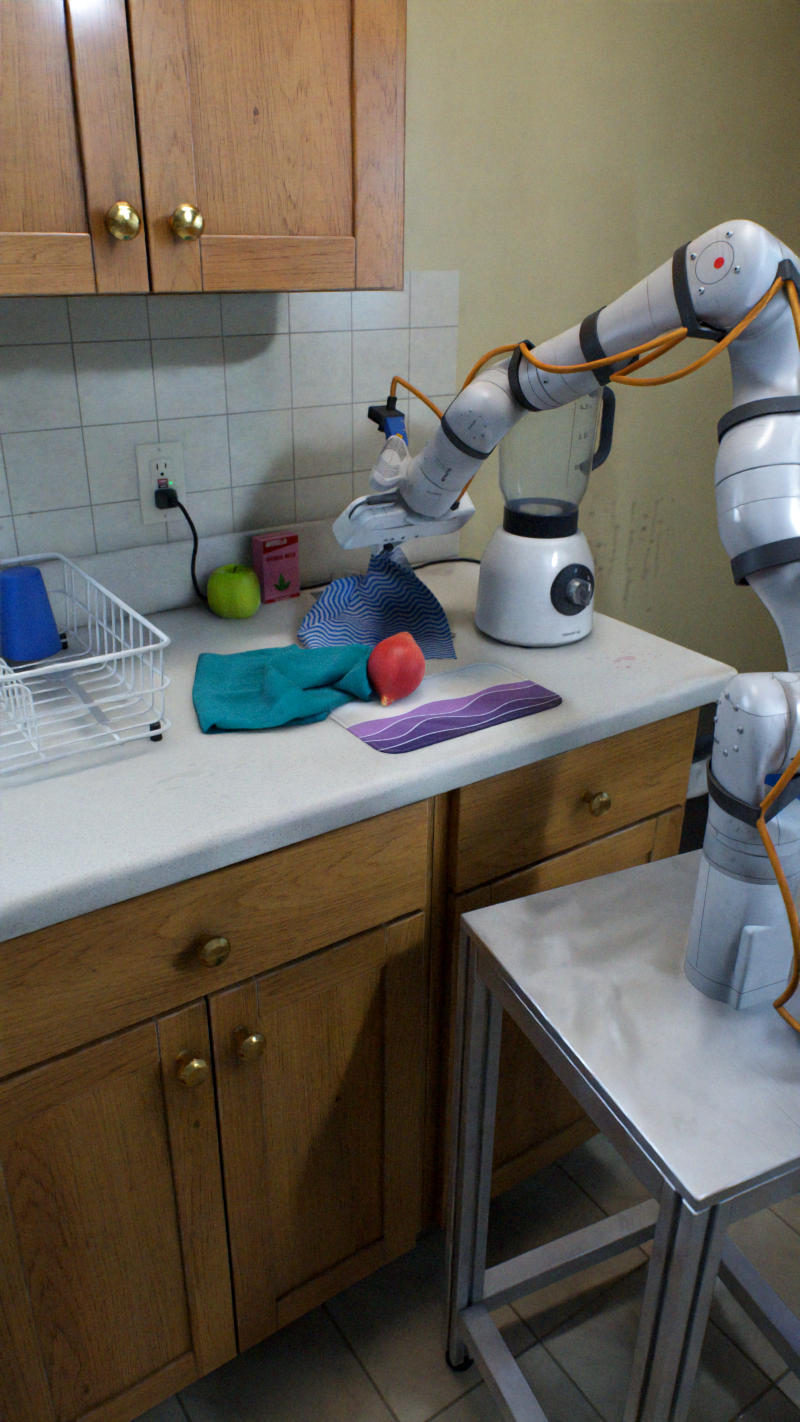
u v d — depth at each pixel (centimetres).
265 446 155.7
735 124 186.0
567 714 122.7
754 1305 137.9
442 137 154.1
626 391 194.3
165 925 101.4
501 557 139.2
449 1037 134.7
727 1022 97.9
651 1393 91.6
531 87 159.6
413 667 122.1
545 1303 151.7
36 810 100.7
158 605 152.0
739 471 92.3
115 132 98.8
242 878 104.9
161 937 101.7
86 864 92.3
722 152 186.6
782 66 187.4
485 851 125.2
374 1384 140.6
